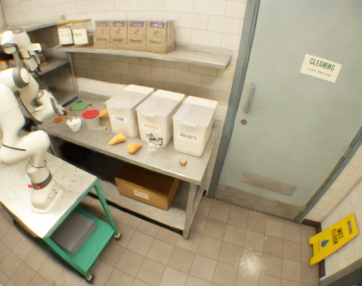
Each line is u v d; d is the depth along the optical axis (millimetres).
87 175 1130
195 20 1117
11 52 877
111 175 2002
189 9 1085
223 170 1796
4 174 1064
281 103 1241
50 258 1436
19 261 1352
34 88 879
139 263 1514
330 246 1347
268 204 1851
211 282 1418
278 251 1619
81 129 1428
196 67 1310
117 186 1740
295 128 1303
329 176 1404
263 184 1723
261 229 1805
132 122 1281
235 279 1435
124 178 1651
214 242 1700
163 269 1490
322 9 816
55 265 1398
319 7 817
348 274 1058
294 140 1359
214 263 1545
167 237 1721
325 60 969
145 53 1114
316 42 934
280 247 1650
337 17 805
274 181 1650
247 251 1630
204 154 1281
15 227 1596
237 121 1450
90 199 1976
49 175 930
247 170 1694
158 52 1111
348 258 1129
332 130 1194
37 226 836
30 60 1008
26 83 736
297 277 1413
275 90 1206
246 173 1712
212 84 1345
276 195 1744
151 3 1131
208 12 1061
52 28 1489
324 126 1204
